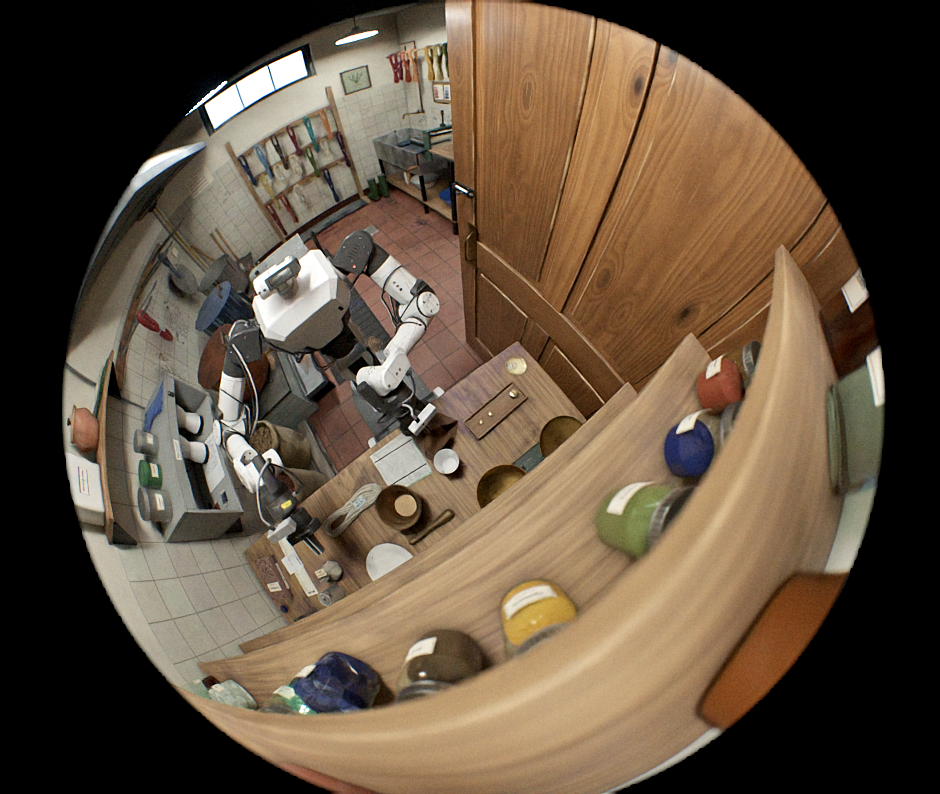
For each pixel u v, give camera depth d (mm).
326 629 266
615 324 698
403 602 286
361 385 676
